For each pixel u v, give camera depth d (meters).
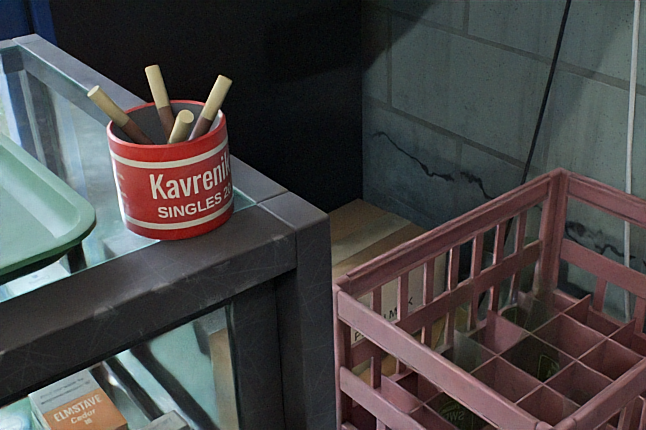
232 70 1.290
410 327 1.004
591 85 1.141
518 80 1.245
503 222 1.052
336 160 1.505
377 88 1.526
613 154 1.150
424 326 1.025
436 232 0.965
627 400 0.745
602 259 1.088
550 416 0.974
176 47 1.213
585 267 1.115
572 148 1.204
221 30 1.249
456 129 1.391
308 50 1.367
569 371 0.998
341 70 1.428
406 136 1.505
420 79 1.422
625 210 1.033
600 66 1.119
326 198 1.526
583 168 1.200
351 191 1.560
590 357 1.023
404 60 1.439
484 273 1.067
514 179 1.320
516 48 1.230
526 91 1.239
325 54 1.393
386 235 1.262
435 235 0.962
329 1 1.355
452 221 0.981
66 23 1.098
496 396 0.719
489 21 1.252
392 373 1.212
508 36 1.232
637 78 1.079
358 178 1.558
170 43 1.205
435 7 1.335
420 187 1.522
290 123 1.404
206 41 1.241
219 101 0.445
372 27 1.480
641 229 1.156
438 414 0.928
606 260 1.083
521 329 1.057
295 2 1.314
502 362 1.008
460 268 1.504
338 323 0.886
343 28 1.395
